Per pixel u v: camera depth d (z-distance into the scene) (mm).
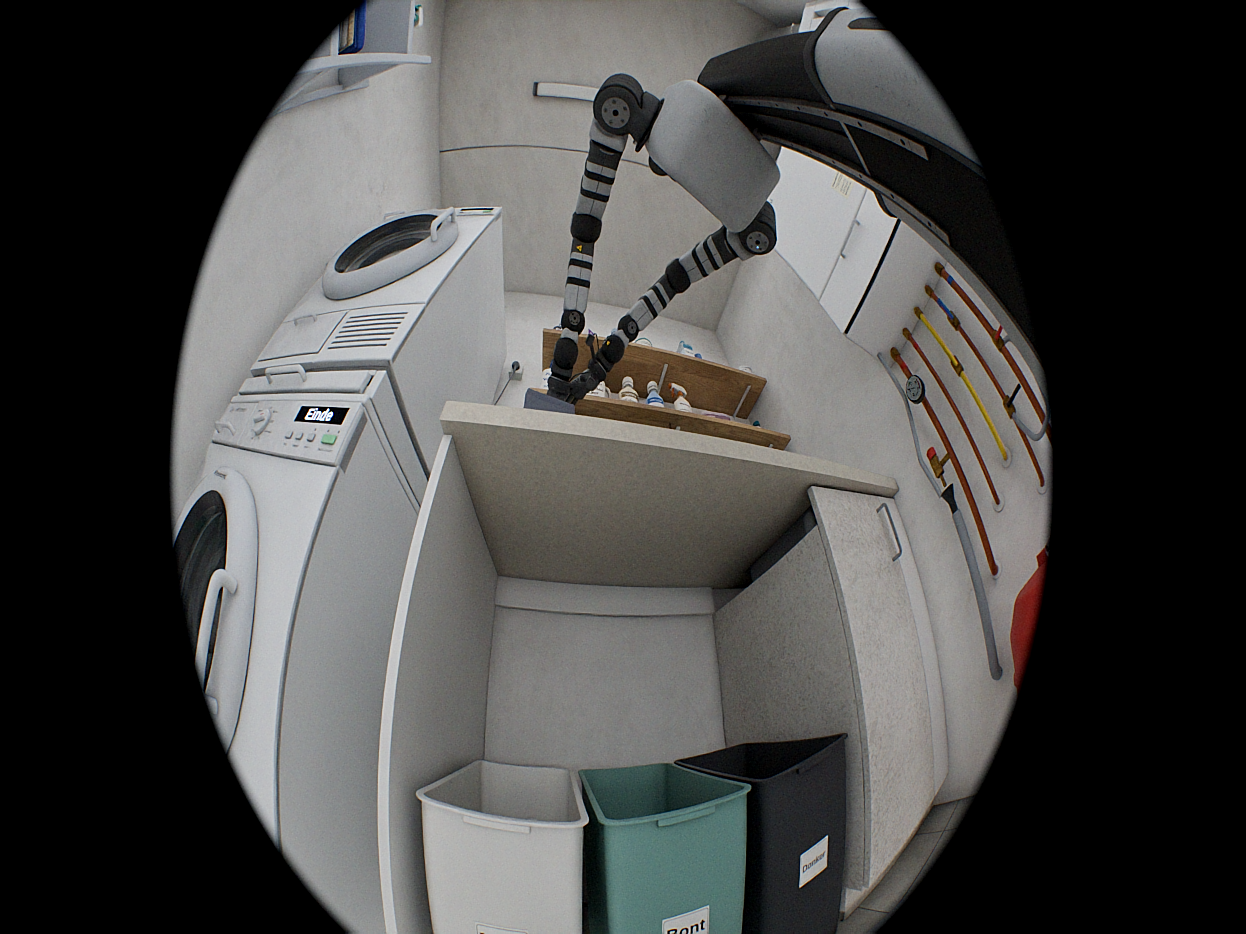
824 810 282
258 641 154
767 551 846
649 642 932
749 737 674
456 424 454
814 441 1099
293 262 437
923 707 337
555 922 186
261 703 122
